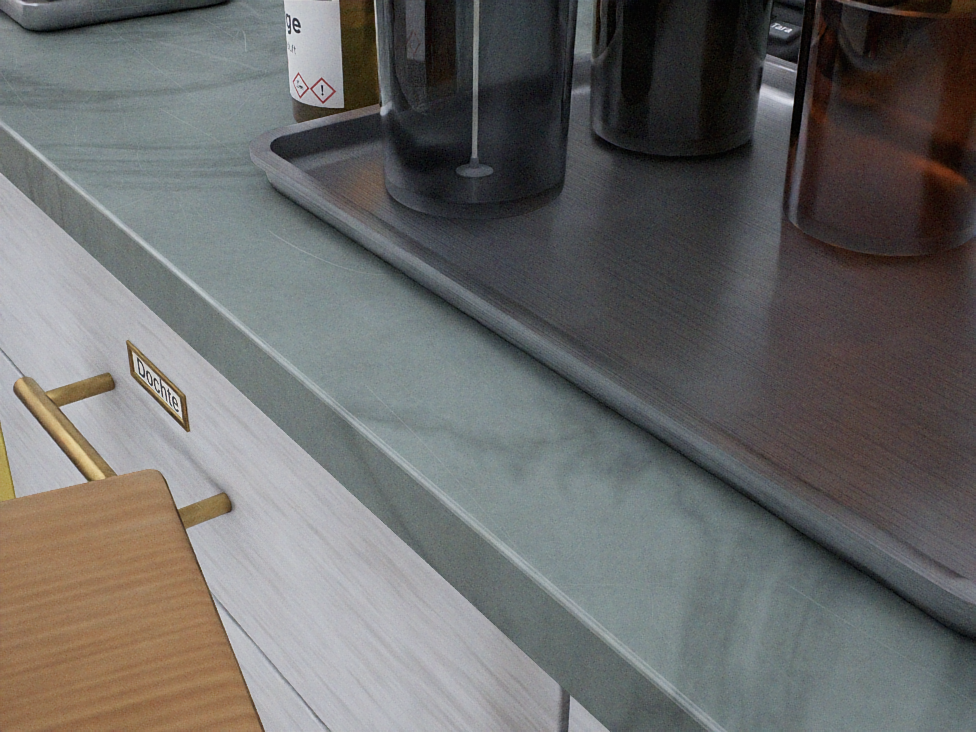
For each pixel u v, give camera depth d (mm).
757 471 365
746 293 486
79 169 578
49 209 601
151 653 236
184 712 224
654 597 349
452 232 526
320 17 587
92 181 568
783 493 359
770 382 435
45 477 888
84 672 232
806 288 490
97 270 670
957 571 356
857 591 352
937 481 390
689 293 485
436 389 433
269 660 645
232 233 528
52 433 661
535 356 444
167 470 677
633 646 333
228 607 664
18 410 892
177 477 668
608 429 414
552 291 485
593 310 474
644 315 471
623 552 364
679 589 351
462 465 397
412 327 467
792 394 429
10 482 977
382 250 501
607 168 581
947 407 423
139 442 700
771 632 338
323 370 442
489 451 404
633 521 376
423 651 497
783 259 509
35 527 265
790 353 450
